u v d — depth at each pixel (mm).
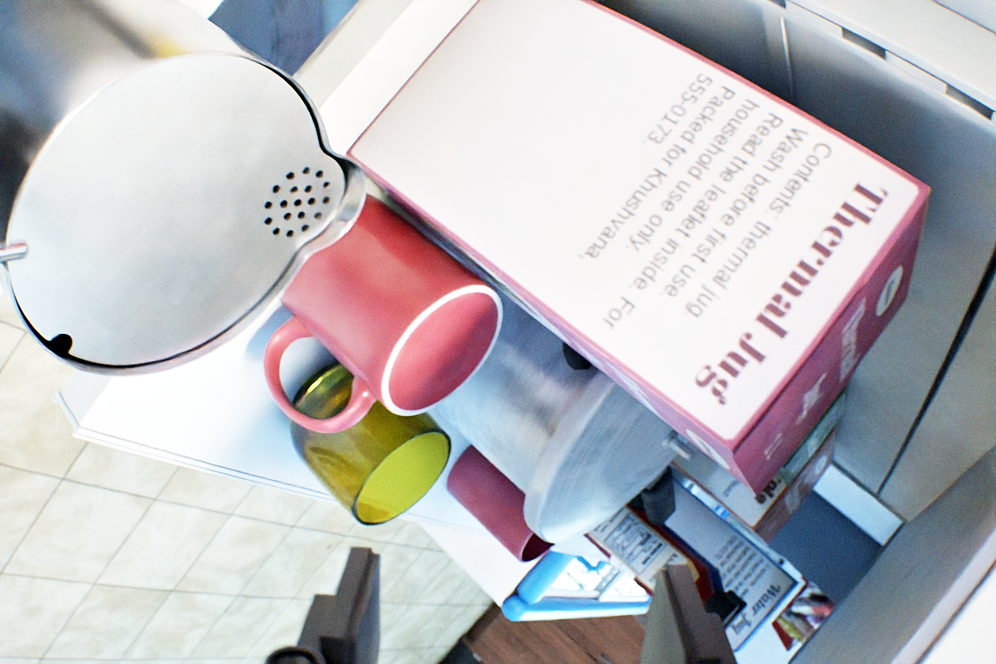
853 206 316
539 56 396
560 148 376
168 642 2397
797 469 893
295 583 2736
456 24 425
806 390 343
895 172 312
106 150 190
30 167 173
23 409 1521
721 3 383
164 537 2087
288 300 444
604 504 600
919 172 377
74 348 218
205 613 2449
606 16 388
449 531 1767
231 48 198
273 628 2823
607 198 360
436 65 421
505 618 4297
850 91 364
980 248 389
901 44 290
